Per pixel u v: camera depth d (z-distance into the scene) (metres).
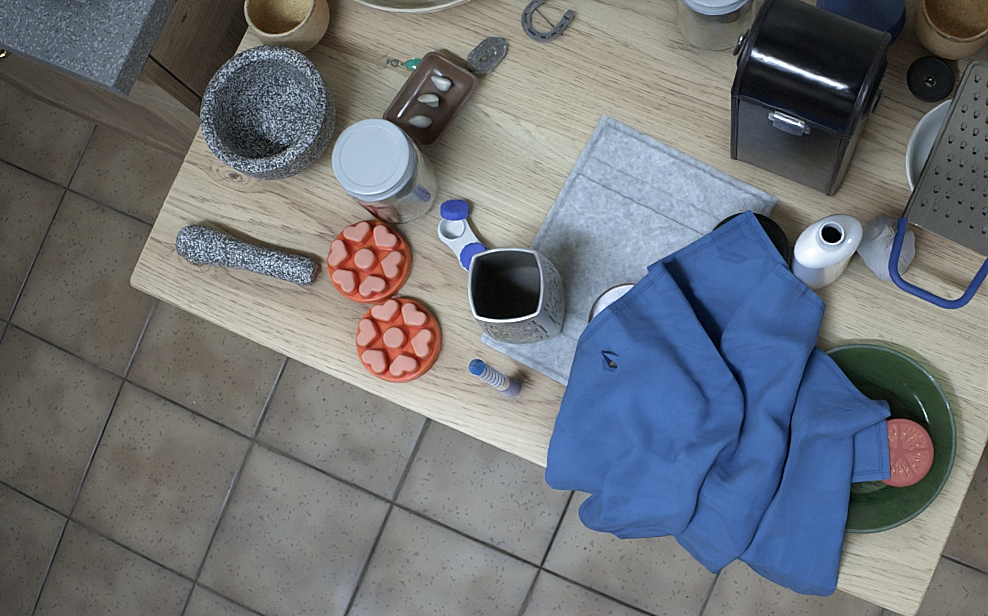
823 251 1.144
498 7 1.329
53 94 1.800
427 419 2.043
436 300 1.297
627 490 1.263
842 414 1.212
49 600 2.032
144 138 1.883
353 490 2.033
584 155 1.305
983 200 1.227
